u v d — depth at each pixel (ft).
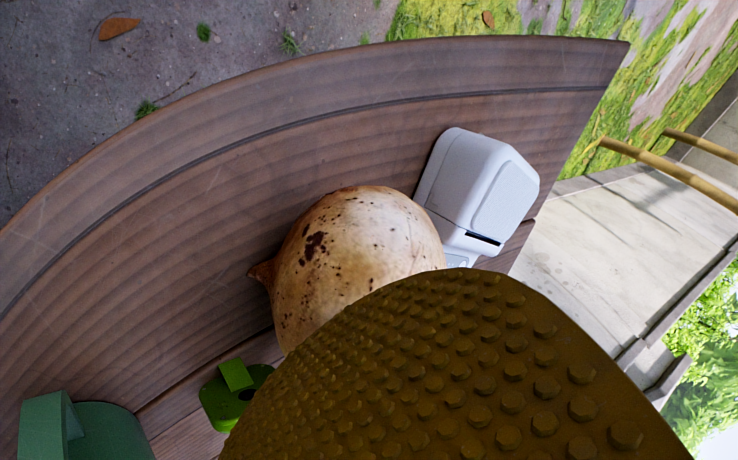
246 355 0.621
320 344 0.229
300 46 0.714
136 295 0.363
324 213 0.230
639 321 1.275
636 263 1.331
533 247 1.937
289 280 0.279
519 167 0.181
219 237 0.334
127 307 0.373
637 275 1.320
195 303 0.431
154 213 0.260
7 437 0.447
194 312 0.447
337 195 0.226
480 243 0.345
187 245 0.325
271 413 0.243
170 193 0.244
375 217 0.202
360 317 0.191
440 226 0.330
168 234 0.297
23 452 0.240
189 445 0.883
